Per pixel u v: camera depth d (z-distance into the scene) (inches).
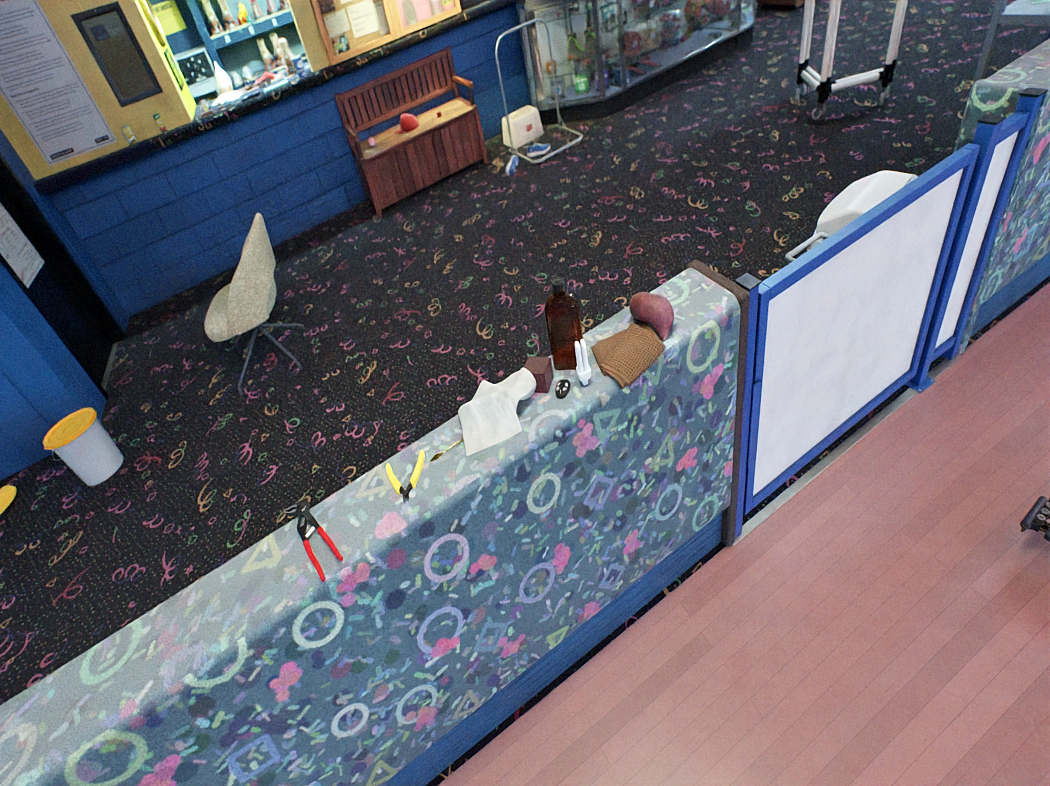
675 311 58.97
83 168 164.85
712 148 172.87
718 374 61.19
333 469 111.57
